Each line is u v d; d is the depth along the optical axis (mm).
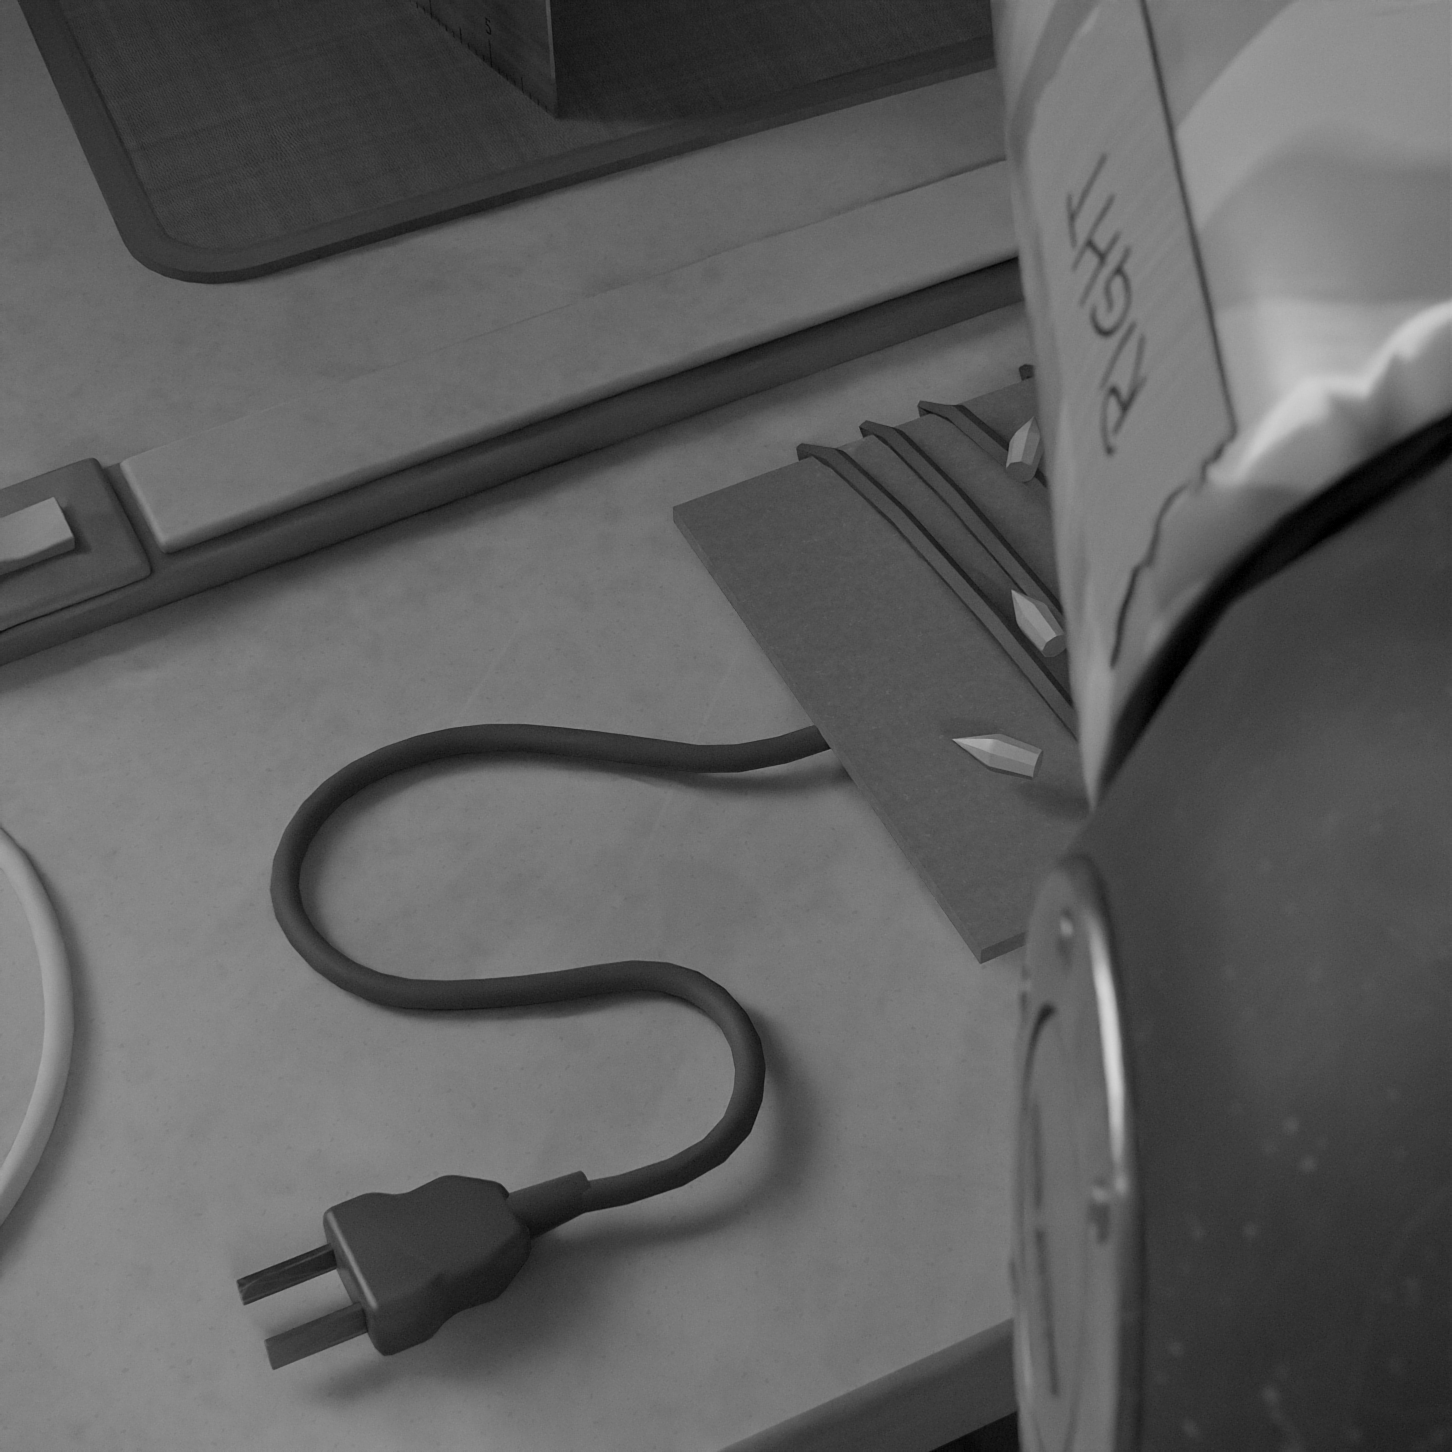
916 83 699
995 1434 1412
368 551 605
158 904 547
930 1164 506
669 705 576
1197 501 168
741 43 708
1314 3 176
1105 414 181
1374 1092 129
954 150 685
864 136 689
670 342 624
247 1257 497
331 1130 513
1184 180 179
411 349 644
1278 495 161
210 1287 493
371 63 707
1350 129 169
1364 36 172
